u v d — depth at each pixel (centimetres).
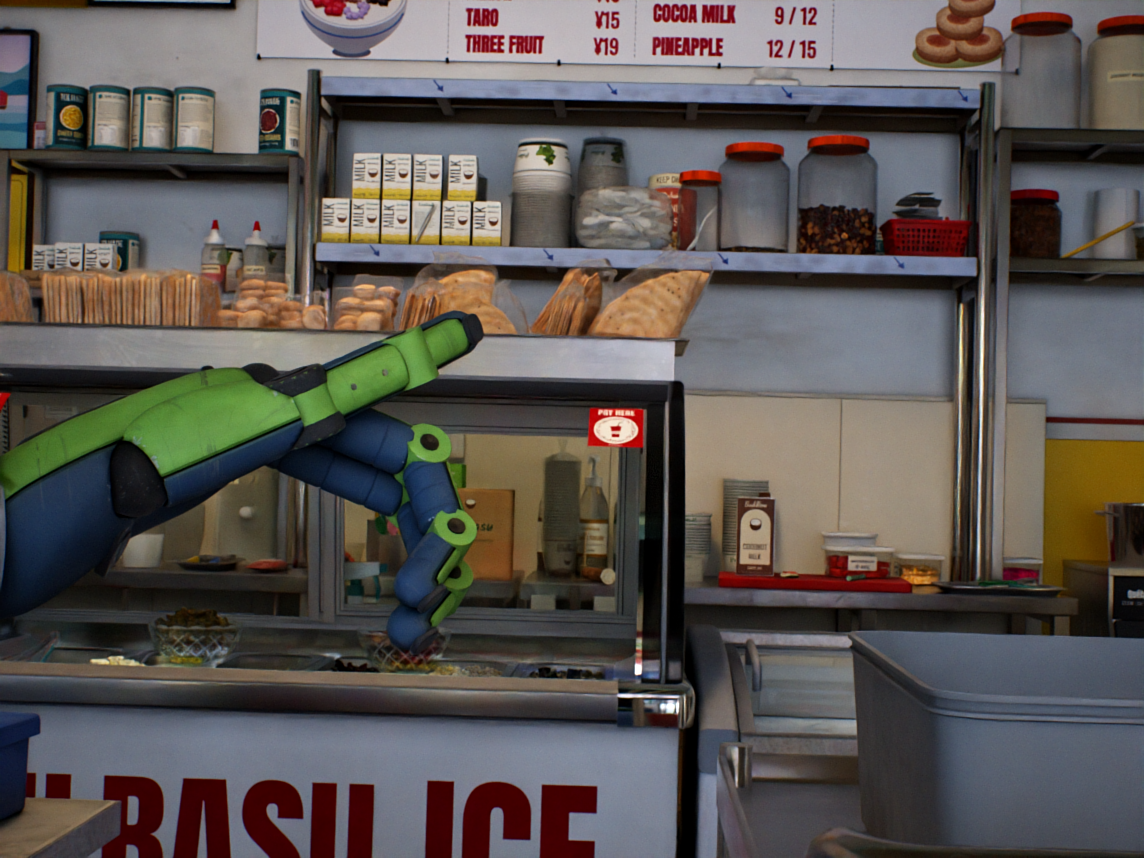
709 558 453.1
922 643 116.8
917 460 452.0
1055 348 452.4
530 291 457.5
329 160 455.0
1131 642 116.3
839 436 452.9
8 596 49.5
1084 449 450.8
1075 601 398.0
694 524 437.5
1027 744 82.3
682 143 457.2
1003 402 420.7
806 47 456.0
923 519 451.5
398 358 54.5
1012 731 82.3
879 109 444.2
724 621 452.6
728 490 441.3
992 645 116.6
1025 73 454.7
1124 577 404.7
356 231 429.4
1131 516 411.0
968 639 116.7
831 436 453.0
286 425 51.8
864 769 111.1
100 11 463.5
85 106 438.7
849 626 445.3
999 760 82.4
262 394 51.8
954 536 447.0
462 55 459.0
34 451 49.3
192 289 285.6
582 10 458.3
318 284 445.4
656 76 457.9
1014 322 452.9
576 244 445.9
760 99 424.8
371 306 284.2
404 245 426.7
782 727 298.1
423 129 459.7
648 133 457.6
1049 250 434.7
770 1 456.6
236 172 457.1
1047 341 452.5
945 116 445.1
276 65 461.5
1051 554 450.2
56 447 49.5
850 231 427.3
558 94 426.5
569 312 299.8
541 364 280.7
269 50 460.8
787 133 456.3
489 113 457.4
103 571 52.1
